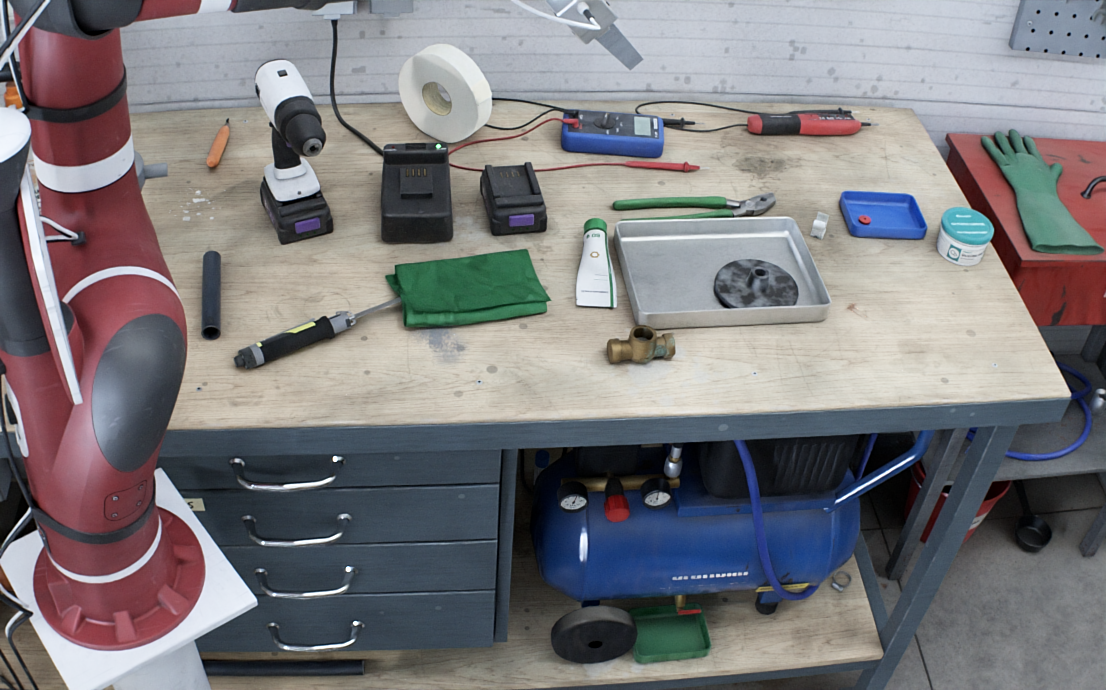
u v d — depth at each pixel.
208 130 1.810
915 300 1.607
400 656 1.935
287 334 1.446
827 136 1.897
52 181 1.110
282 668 1.873
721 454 1.701
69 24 0.834
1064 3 1.839
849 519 1.850
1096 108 2.023
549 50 1.860
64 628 1.221
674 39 1.867
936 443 2.216
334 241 1.624
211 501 1.506
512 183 1.676
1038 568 2.386
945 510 1.749
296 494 1.511
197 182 1.709
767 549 1.772
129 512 1.135
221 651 1.756
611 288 1.571
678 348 1.508
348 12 1.666
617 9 1.820
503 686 1.912
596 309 1.553
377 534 1.583
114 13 0.852
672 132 1.870
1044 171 1.905
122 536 1.147
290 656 1.917
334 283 1.561
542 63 1.876
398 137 1.816
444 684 1.902
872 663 2.012
